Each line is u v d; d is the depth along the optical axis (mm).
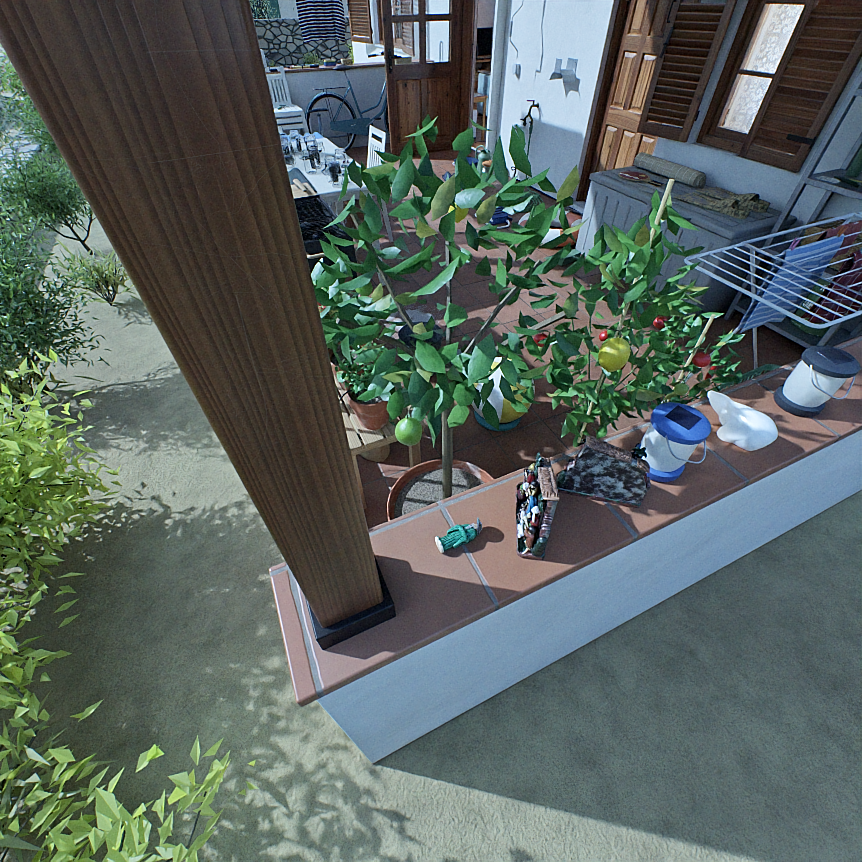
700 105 3008
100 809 772
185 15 182
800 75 2454
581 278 3374
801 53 2424
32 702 1169
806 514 1706
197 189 223
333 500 443
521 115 4673
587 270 1038
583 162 4165
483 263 702
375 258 745
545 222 674
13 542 1449
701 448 941
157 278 242
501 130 5058
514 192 702
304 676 635
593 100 3802
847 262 1620
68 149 194
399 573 746
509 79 4669
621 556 900
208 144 213
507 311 3041
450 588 726
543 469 739
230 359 293
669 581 1371
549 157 4486
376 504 1916
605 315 2994
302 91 5522
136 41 181
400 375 894
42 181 3309
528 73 4389
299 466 389
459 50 5349
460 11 5096
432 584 732
